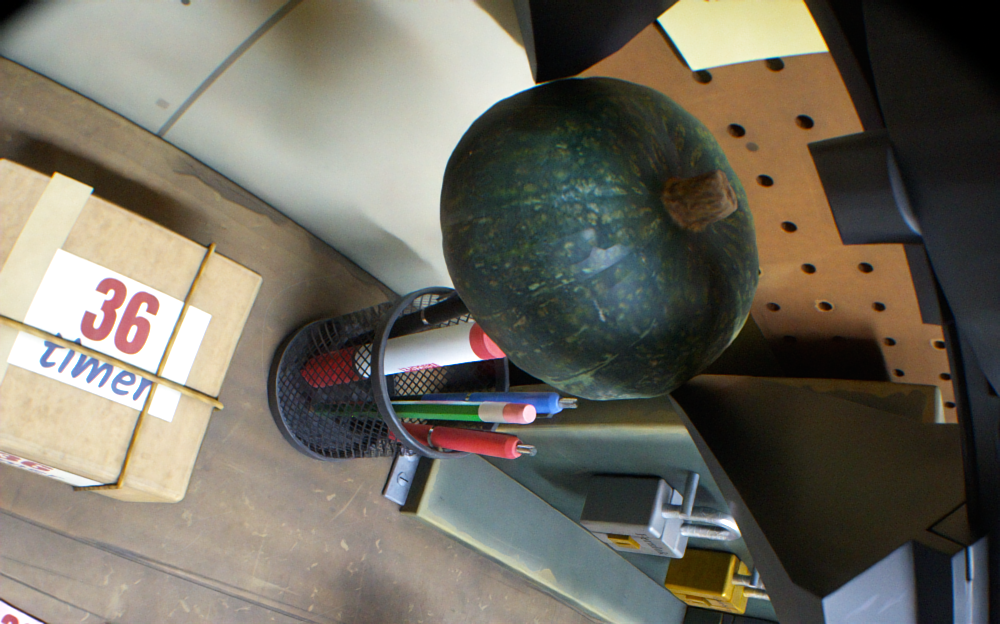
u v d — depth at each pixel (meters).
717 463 0.108
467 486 0.431
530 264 0.104
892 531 0.078
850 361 0.273
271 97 0.227
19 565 0.260
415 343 0.283
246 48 0.194
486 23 0.168
